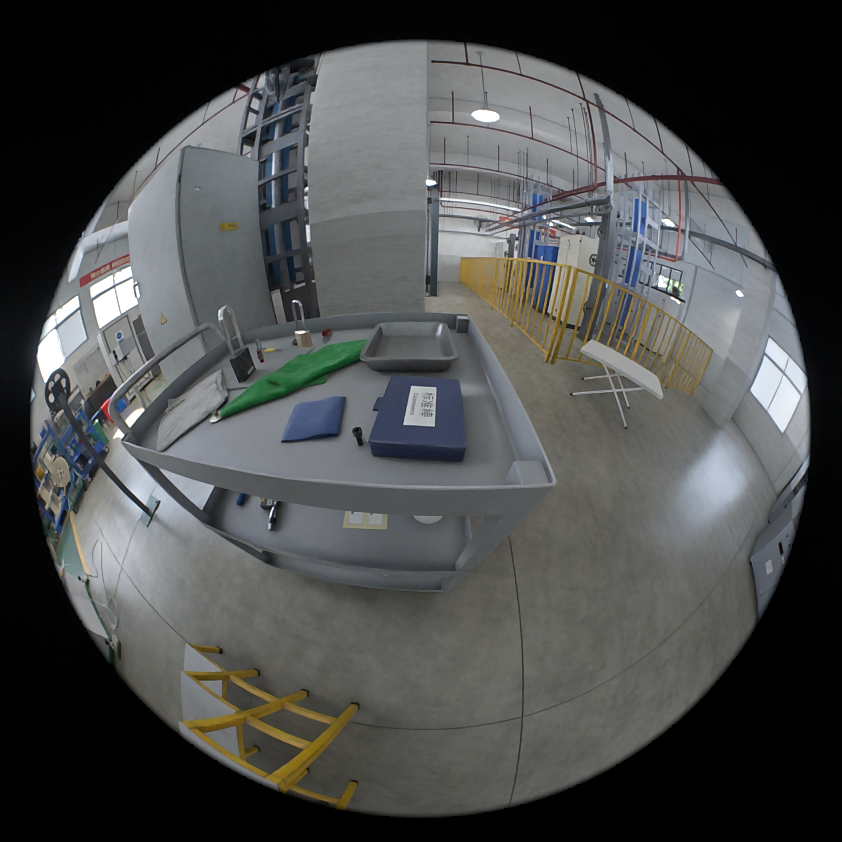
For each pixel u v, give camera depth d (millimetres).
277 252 1082
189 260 418
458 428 211
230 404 265
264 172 613
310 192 589
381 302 1056
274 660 401
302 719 220
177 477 952
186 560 590
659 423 1456
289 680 352
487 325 3065
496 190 4898
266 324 1151
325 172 517
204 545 688
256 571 674
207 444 215
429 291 4829
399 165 531
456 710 323
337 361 342
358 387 304
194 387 321
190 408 264
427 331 455
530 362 2143
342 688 377
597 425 1408
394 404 238
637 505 874
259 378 331
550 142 1310
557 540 817
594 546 760
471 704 339
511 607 628
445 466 205
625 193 1203
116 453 957
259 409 269
